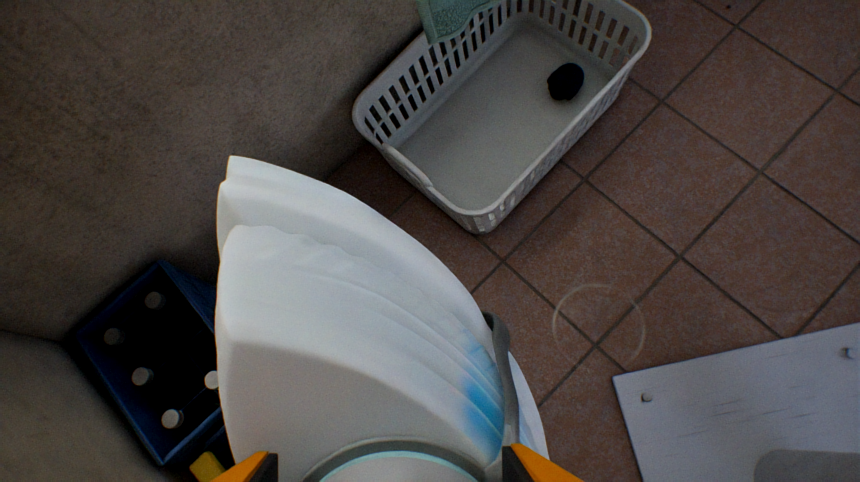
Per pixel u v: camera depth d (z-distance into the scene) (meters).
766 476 1.069
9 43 0.710
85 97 0.830
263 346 0.125
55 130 0.831
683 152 1.340
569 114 1.400
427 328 0.155
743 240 1.267
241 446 0.132
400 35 1.256
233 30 0.934
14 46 0.717
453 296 0.181
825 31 1.378
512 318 1.285
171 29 0.854
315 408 0.129
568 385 1.231
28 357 1.015
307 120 1.225
